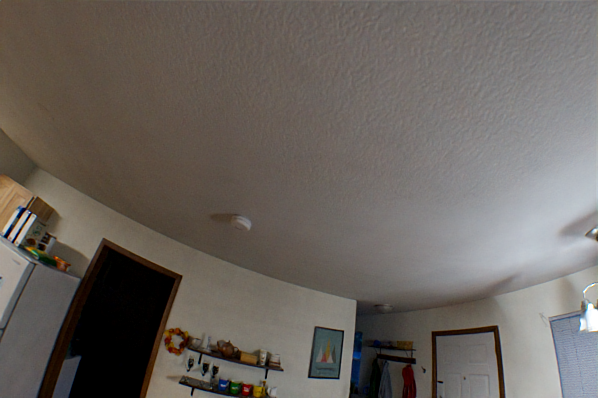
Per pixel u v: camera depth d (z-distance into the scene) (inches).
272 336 77.56
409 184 26.59
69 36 12.09
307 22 13.43
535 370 47.05
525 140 16.90
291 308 87.12
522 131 16.25
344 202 32.40
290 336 81.07
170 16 12.74
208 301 71.35
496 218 29.11
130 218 65.86
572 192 20.16
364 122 20.30
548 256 38.04
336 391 77.73
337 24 13.31
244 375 65.08
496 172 21.55
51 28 10.66
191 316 65.50
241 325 73.67
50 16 9.61
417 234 37.26
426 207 30.03
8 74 13.51
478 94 15.02
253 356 65.01
